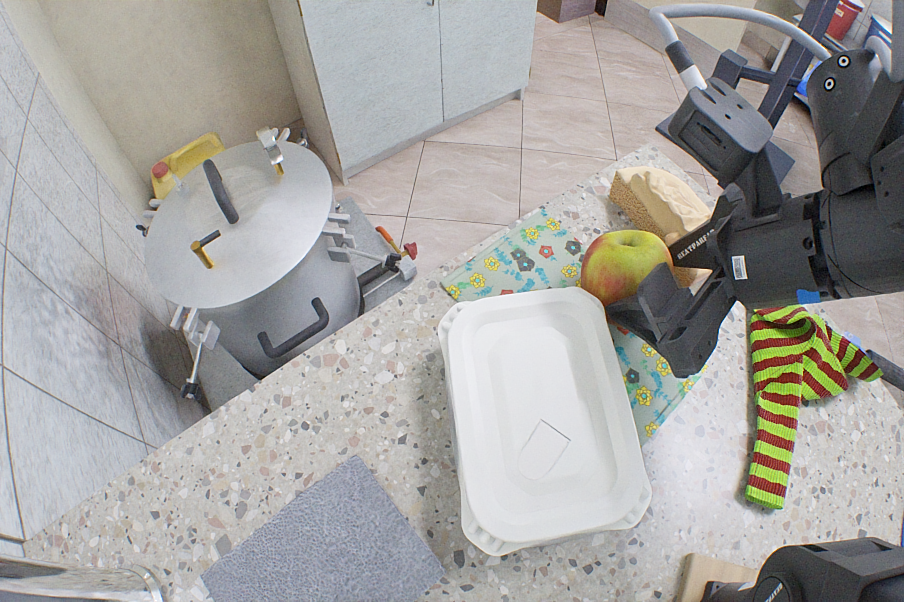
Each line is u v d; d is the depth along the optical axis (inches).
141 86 46.80
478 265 14.71
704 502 10.96
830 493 10.65
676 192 14.08
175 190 24.46
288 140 68.89
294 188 24.85
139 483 11.24
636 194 14.92
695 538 10.50
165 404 29.44
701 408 12.30
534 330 11.34
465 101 66.00
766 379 11.93
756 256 8.01
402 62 53.73
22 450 12.14
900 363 48.99
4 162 17.89
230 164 25.72
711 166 7.97
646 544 10.53
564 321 11.46
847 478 10.80
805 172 68.04
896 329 51.83
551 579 10.23
